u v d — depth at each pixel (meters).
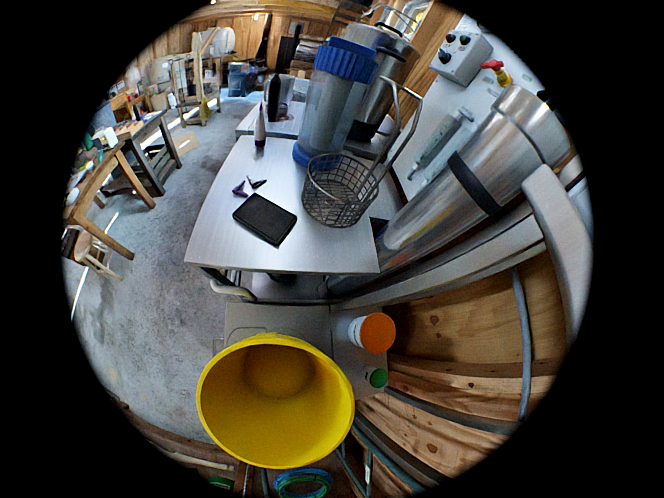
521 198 0.200
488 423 0.082
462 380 0.219
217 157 1.474
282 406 0.292
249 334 0.398
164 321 0.707
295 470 0.342
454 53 0.127
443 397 0.297
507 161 0.100
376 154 0.569
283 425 0.211
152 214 0.972
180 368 0.609
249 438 0.139
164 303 0.760
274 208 0.309
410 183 0.412
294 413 0.259
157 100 1.417
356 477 0.208
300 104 0.650
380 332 0.398
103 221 0.683
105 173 0.365
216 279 0.335
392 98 0.420
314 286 1.030
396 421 0.428
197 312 0.835
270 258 0.276
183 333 0.733
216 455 0.274
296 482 0.285
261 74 2.563
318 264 0.297
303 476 0.305
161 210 1.022
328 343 0.450
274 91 0.377
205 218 0.269
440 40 0.245
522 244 0.071
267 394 0.320
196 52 0.672
